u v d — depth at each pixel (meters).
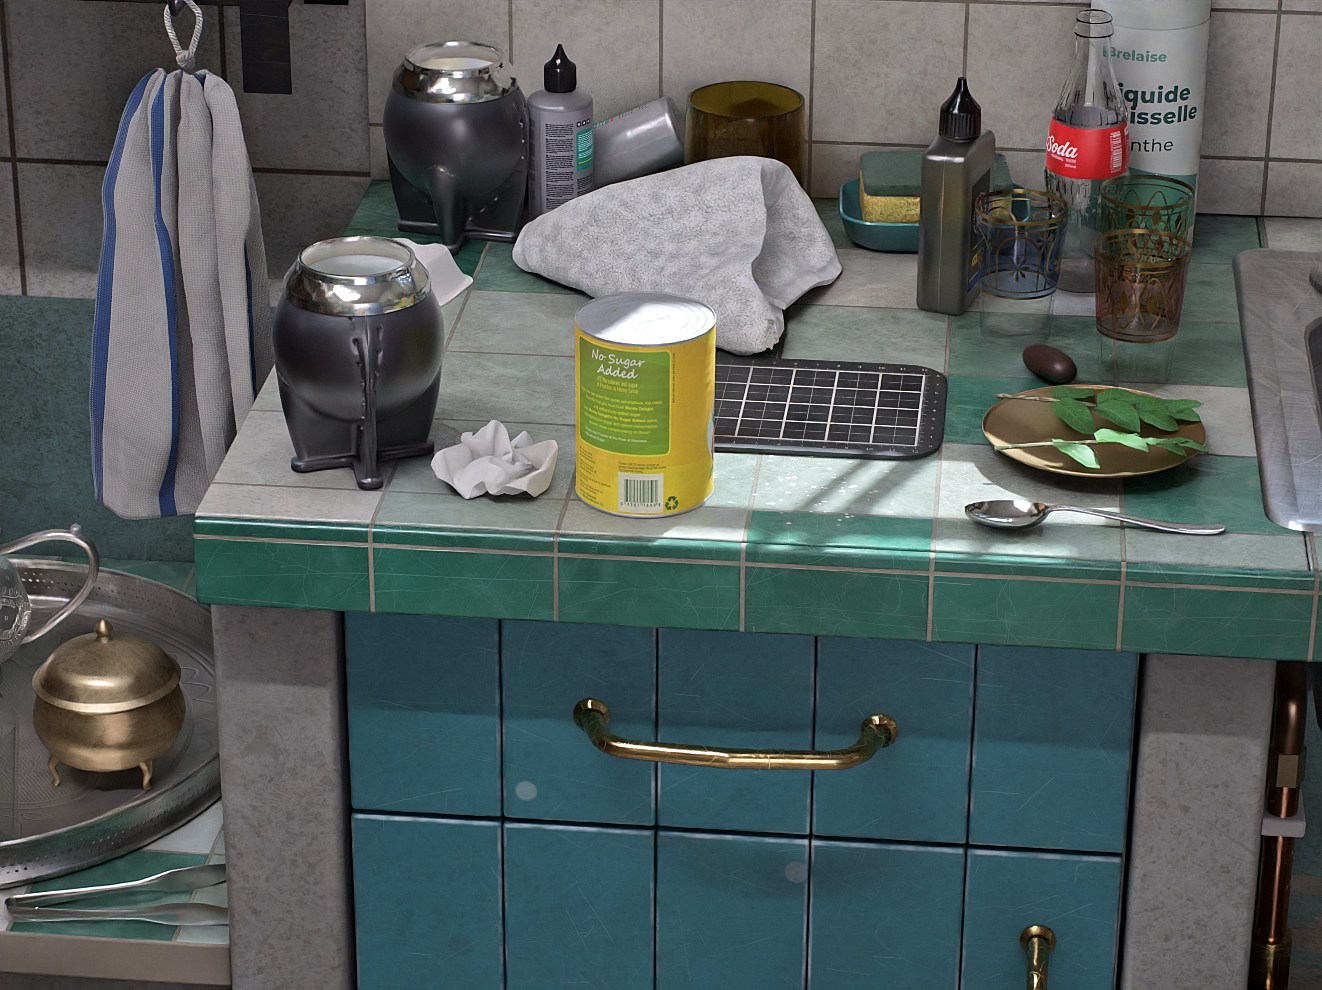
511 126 2.174
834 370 2.024
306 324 1.840
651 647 1.886
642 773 1.920
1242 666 1.846
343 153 2.332
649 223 2.116
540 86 2.285
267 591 1.856
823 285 2.156
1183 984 1.933
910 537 1.826
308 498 1.866
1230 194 2.267
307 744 1.926
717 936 1.960
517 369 2.031
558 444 1.933
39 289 2.399
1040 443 1.890
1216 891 1.906
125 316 2.151
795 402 1.981
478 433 1.894
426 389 1.895
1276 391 1.999
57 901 2.050
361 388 1.845
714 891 1.948
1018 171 2.276
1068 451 1.878
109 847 2.095
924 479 1.893
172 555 2.477
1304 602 1.795
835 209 2.280
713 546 1.818
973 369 2.035
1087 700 1.872
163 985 2.043
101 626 2.152
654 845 1.941
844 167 2.287
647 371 1.809
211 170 2.086
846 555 1.811
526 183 2.276
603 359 1.814
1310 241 2.231
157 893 2.065
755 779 1.914
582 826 1.941
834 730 1.896
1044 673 1.868
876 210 2.196
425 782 1.937
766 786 1.915
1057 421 1.955
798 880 1.939
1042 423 1.951
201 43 2.310
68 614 2.286
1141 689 1.882
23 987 2.054
